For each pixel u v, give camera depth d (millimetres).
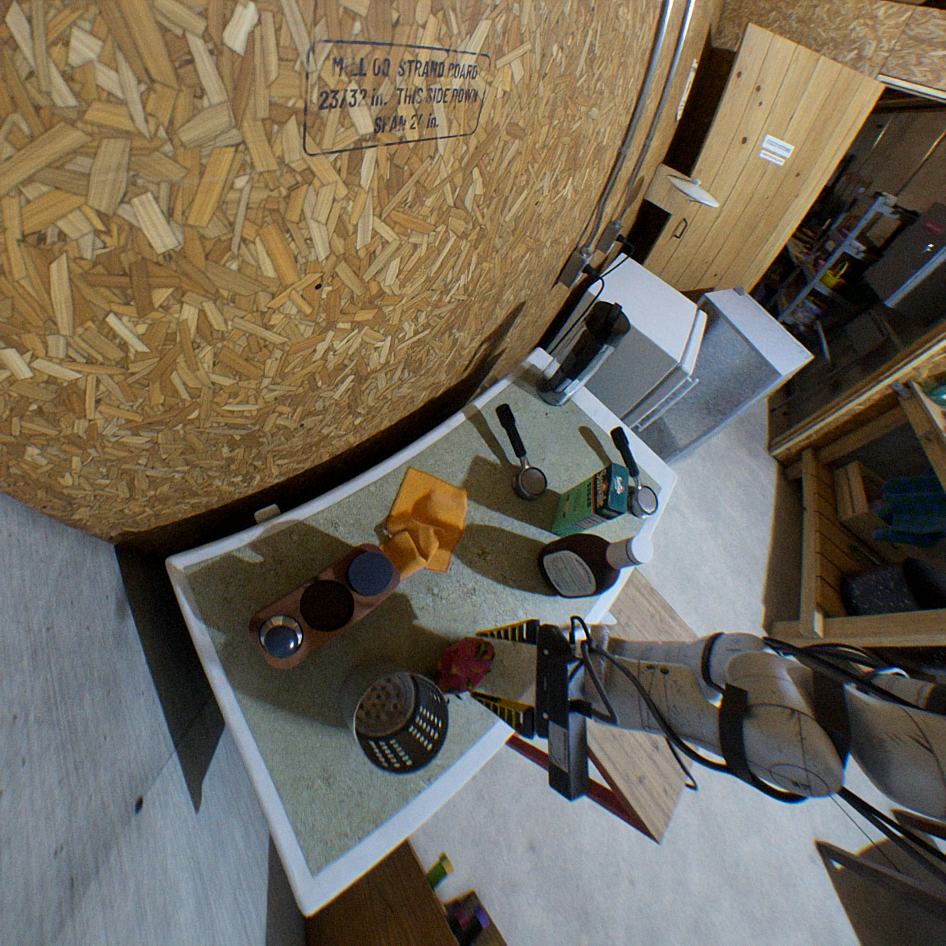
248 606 366
